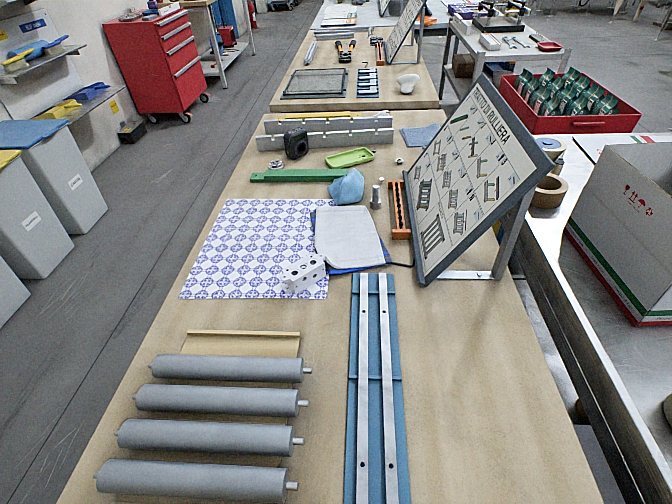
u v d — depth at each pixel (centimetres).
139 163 306.6
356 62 202.5
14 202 186.2
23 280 206.7
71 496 51.0
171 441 51.8
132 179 286.9
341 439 54.8
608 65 436.2
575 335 62.8
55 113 236.9
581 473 50.0
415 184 99.9
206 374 60.0
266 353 65.7
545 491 48.7
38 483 128.6
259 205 102.2
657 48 477.6
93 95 269.9
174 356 61.8
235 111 384.1
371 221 92.2
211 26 395.5
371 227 90.4
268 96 413.5
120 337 173.9
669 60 439.0
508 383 60.1
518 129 66.7
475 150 77.7
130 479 48.1
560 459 51.4
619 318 68.5
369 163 117.1
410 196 99.1
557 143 109.8
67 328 179.5
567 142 121.1
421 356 64.6
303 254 85.9
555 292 69.5
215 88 443.8
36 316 186.2
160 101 347.8
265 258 85.5
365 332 67.1
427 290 76.0
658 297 61.3
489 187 67.9
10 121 217.8
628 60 446.6
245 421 56.8
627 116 130.6
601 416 55.8
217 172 288.6
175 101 346.8
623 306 69.1
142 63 325.3
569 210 93.8
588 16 637.8
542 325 146.4
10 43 229.8
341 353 65.8
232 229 94.6
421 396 59.2
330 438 55.0
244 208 101.4
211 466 49.1
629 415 50.0
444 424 55.7
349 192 96.2
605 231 73.1
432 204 86.1
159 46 314.9
